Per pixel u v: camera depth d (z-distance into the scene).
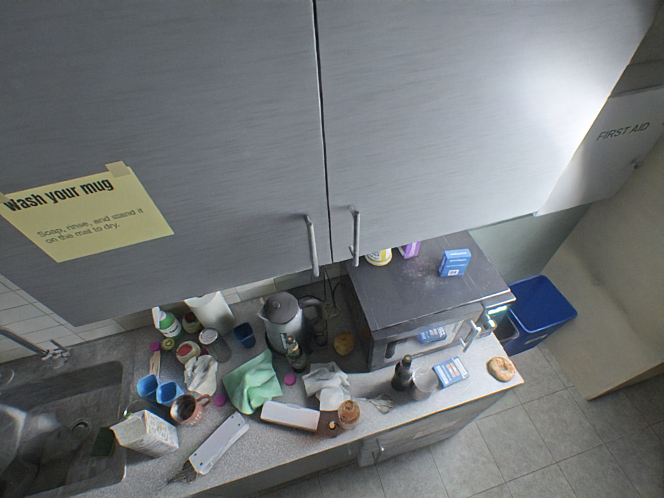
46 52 0.371
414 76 0.516
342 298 1.391
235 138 0.510
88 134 0.447
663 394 1.970
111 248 0.598
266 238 0.691
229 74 0.441
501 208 0.849
